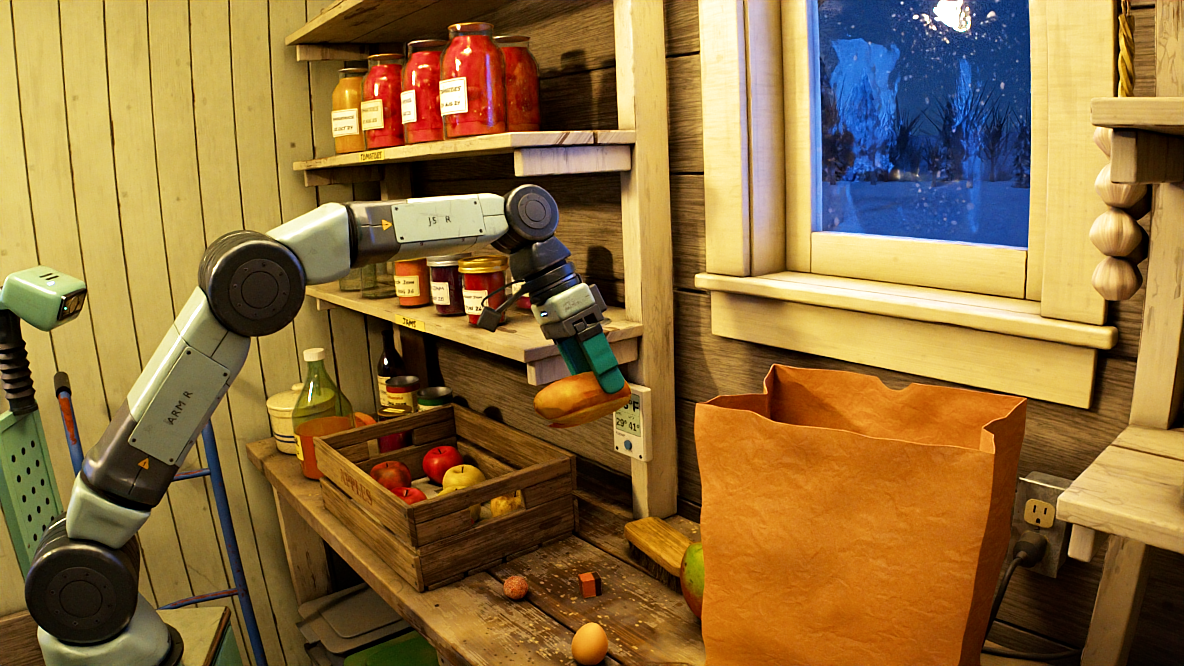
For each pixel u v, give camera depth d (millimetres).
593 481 1390
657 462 1197
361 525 1153
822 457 612
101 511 665
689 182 1137
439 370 1885
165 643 737
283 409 1516
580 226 1355
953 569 561
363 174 1690
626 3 1032
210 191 1526
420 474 1401
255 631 1513
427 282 1342
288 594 1770
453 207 848
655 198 1111
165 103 1430
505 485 1088
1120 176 451
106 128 1360
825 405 774
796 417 795
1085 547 510
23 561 729
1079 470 762
